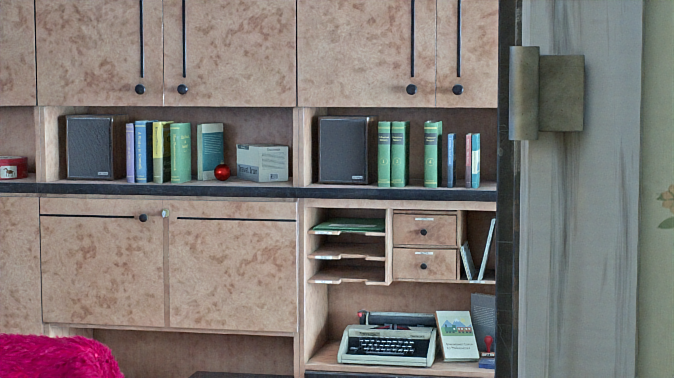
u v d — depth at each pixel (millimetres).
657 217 640
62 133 4320
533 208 639
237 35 4000
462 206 3931
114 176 4265
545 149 634
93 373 3983
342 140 4078
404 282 4377
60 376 4031
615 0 619
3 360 4060
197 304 4111
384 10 3901
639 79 622
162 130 4154
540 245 639
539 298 642
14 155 4619
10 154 4621
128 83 4086
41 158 4191
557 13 628
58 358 4026
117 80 4093
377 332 4157
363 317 4262
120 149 4323
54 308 4211
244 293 4076
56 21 4115
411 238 4102
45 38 4128
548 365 644
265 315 4069
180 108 4477
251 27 3989
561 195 638
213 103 4037
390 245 4077
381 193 3942
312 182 4150
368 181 4084
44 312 4219
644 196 640
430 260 4096
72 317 4201
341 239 4407
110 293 4167
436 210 4107
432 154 3965
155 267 4127
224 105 4030
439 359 4145
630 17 618
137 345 4593
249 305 4076
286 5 3960
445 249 4084
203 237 4085
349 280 4116
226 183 4145
